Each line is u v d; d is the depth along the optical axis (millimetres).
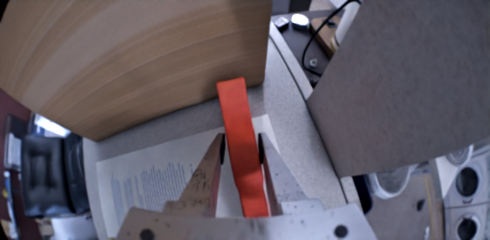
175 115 228
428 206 919
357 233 51
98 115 160
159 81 162
